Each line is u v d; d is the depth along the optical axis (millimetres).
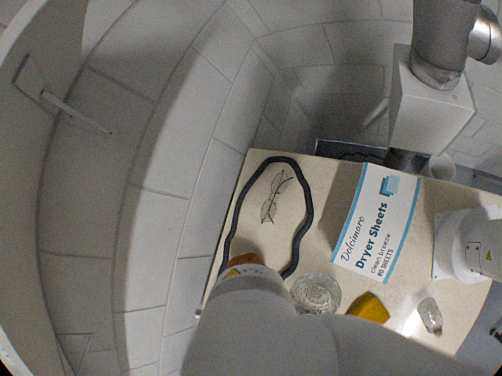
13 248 56
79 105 217
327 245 314
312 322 74
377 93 621
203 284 603
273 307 90
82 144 241
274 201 404
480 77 183
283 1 370
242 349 53
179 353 517
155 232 419
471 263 90
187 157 470
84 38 170
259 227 407
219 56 471
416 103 197
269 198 413
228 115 563
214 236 615
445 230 169
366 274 206
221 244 453
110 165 302
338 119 982
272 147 826
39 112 97
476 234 96
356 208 244
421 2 71
